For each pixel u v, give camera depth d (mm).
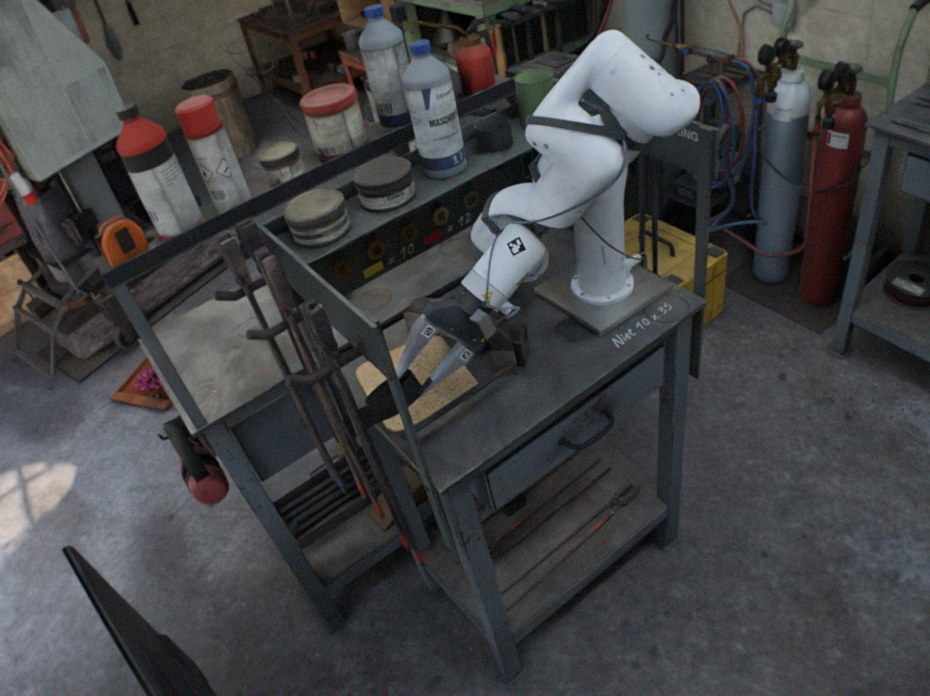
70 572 2155
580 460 1931
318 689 1758
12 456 2625
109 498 2377
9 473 2554
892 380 2202
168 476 2414
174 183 1098
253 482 1473
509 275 1096
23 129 2413
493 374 1203
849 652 1597
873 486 1927
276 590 2004
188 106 1075
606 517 1760
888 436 2044
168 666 1393
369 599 1939
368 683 1753
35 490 2463
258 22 4655
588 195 993
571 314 1382
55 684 1854
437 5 2894
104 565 2159
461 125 2534
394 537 1871
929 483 1896
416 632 1842
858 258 2064
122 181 4493
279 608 1957
